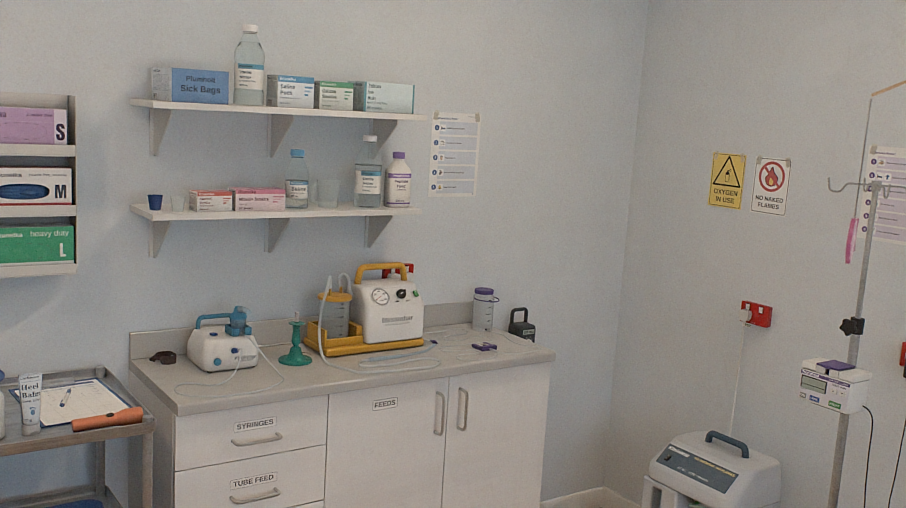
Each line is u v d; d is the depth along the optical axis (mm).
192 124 2671
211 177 2731
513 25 3273
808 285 3095
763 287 3244
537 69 3370
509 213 3410
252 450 2482
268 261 2883
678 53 3516
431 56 3099
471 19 3166
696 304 3497
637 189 3723
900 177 2816
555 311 3630
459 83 3183
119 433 2158
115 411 2302
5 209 2346
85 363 2613
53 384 2455
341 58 2908
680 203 3540
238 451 2458
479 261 3367
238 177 2779
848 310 2979
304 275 2964
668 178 3585
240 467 2470
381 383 2662
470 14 3160
